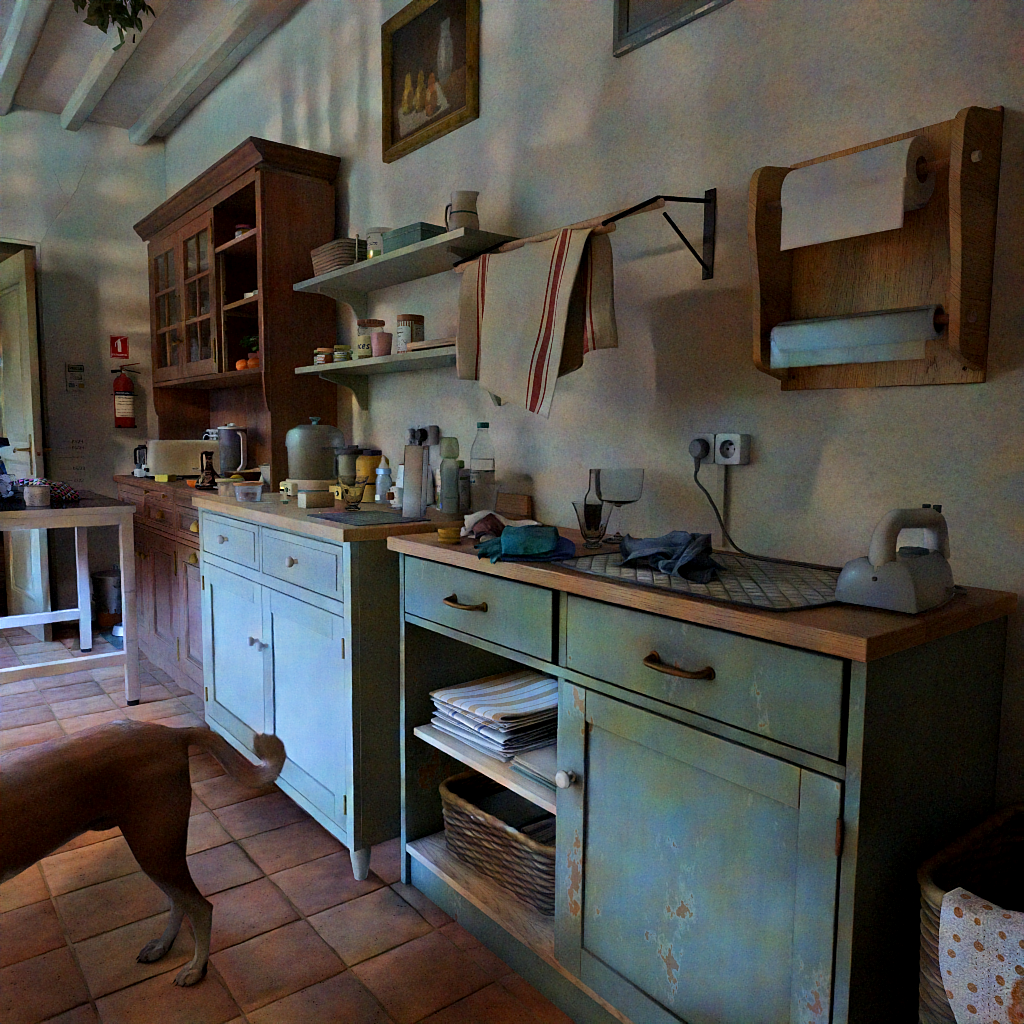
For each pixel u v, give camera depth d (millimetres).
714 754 1220
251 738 2508
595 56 1985
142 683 3579
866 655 999
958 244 1237
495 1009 1577
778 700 1127
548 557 1574
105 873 2048
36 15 3225
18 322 4176
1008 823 1245
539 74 2149
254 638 2461
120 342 4711
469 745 1868
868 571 1137
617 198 1954
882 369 1453
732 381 1723
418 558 1863
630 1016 1395
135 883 2004
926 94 1380
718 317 1742
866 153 1324
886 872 1110
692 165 1774
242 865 2091
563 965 1530
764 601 1178
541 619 1524
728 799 1213
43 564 4180
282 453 3006
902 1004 1179
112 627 4552
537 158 2174
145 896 1949
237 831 2268
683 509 1848
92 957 1722
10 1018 1542
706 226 1749
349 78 2963
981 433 1342
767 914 1169
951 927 979
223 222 3287
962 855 1150
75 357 4573
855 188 1331
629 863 1386
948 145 1344
